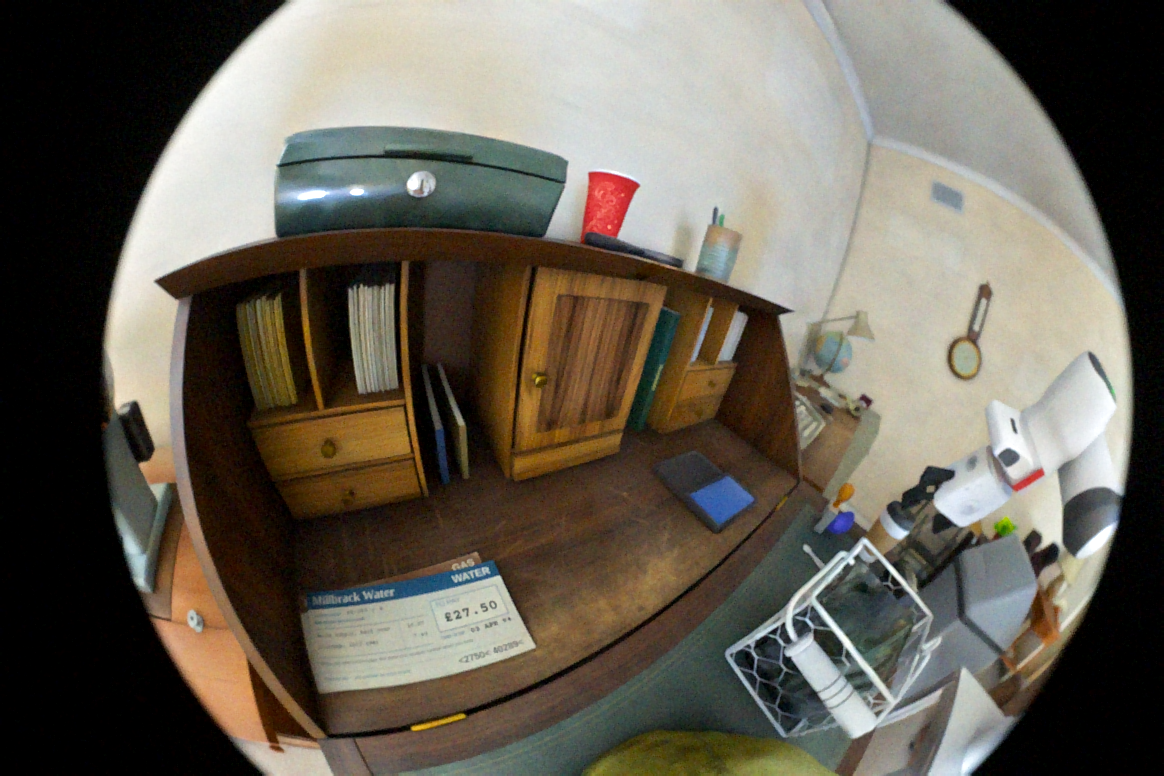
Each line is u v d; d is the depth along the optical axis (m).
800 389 1.189
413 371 0.396
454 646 0.169
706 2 0.228
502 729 0.120
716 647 0.222
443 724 0.104
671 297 0.490
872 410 1.435
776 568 0.323
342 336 0.266
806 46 0.390
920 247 0.997
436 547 0.251
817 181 0.835
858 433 1.153
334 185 0.106
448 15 0.116
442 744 0.088
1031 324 0.446
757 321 0.554
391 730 0.084
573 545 0.307
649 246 0.578
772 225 0.797
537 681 0.168
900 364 1.258
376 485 0.247
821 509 0.450
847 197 1.089
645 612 0.251
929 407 1.124
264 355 0.133
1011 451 0.106
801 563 0.334
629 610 0.251
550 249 0.194
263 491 0.134
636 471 0.446
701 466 0.489
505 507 0.327
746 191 0.649
